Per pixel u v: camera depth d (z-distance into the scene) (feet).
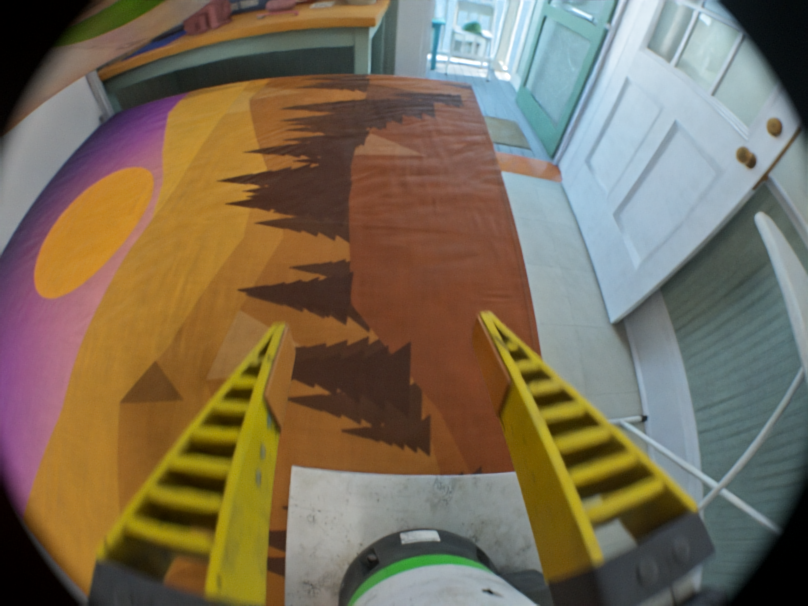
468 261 1.381
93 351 1.012
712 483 1.689
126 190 1.540
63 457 0.750
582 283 4.433
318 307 1.219
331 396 1.055
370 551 0.758
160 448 0.881
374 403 1.056
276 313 1.192
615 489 0.191
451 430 1.027
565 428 0.224
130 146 1.829
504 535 0.827
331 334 1.168
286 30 2.082
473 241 1.442
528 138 6.451
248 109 2.026
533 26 6.198
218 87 2.322
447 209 1.534
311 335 1.160
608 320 4.144
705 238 2.312
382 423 1.024
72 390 0.905
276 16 2.198
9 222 1.265
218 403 0.218
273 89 2.222
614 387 3.633
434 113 2.055
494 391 0.281
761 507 1.291
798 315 0.883
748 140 1.503
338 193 1.542
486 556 0.759
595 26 3.464
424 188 1.601
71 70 0.212
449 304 1.267
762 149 1.365
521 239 4.748
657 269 3.111
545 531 0.174
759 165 1.450
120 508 0.728
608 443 0.196
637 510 0.170
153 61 2.079
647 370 3.566
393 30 3.402
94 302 1.130
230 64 3.638
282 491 0.880
